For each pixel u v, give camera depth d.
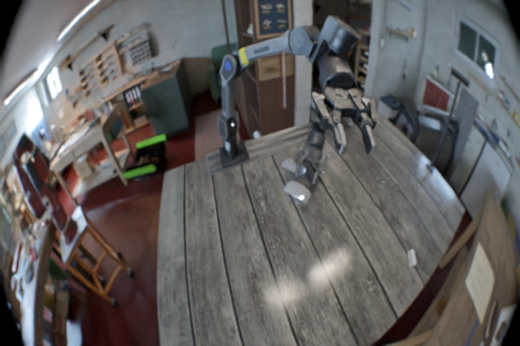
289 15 1.158
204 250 0.583
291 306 0.446
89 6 1.059
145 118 3.028
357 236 0.557
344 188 0.702
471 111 0.642
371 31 1.477
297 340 0.379
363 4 2.499
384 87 1.837
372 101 0.284
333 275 0.487
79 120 2.306
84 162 1.805
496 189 0.567
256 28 1.167
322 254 0.538
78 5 0.844
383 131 0.942
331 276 0.486
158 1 2.163
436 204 0.555
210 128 2.625
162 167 2.049
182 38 2.752
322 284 0.475
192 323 0.419
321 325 0.396
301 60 1.371
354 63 3.316
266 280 0.505
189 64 3.083
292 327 0.405
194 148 2.346
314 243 0.567
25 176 0.295
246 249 0.579
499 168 0.510
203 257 0.566
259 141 0.944
